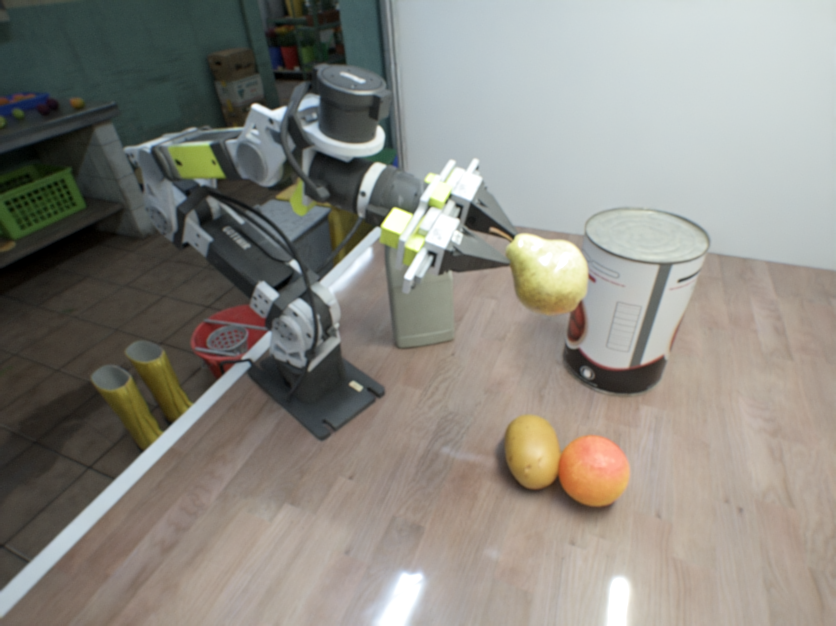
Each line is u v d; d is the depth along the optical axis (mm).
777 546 528
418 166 1180
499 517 571
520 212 1147
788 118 842
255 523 579
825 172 867
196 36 3826
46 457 1690
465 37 968
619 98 926
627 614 482
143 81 3497
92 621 499
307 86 443
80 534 580
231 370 805
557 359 786
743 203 949
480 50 972
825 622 467
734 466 611
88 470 1638
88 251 2938
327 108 421
